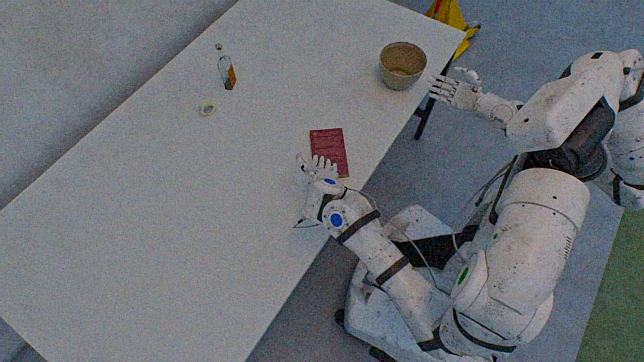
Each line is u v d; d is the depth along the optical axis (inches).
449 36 55.77
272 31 56.75
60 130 48.41
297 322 63.72
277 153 46.62
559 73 88.90
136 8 48.87
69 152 47.08
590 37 94.32
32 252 41.08
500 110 39.83
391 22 57.34
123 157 46.64
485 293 18.73
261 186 44.50
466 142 80.20
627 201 30.24
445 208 73.14
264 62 53.81
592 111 20.01
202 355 36.08
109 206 43.54
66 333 37.16
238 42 55.76
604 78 22.77
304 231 41.81
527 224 18.71
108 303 38.45
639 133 25.67
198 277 39.57
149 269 40.04
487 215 29.33
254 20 57.94
